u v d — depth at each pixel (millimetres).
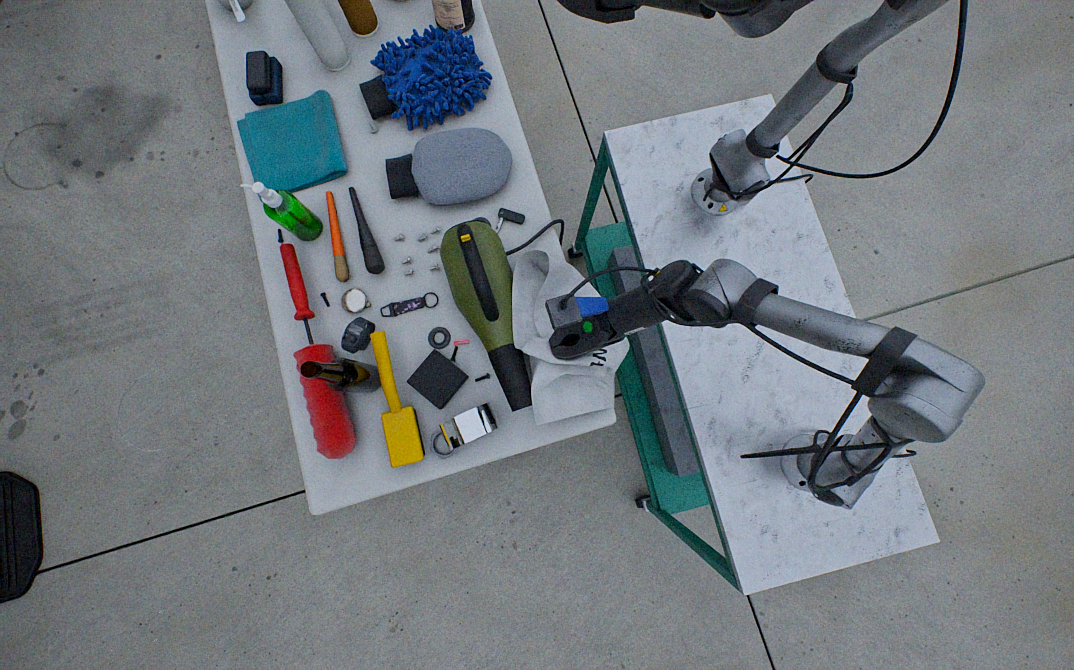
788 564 771
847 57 529
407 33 941
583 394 780
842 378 442
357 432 802
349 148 896
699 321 561
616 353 786
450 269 749
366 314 838
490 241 750
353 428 782
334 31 857
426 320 836
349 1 855
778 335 839
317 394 750
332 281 849
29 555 1453
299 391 814
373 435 801
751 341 837
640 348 1266
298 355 764
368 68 927
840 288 855
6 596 1426
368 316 838
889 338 399
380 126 904
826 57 548
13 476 1490
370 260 818
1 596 1432
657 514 1275
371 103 882
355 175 886
